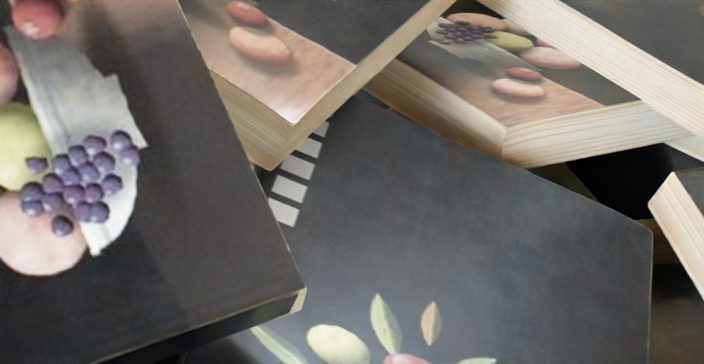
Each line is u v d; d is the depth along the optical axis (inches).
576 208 18.31
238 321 13.85
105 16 14.45
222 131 14.26
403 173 17.51
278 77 16.76
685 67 20.60
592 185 21.84
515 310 16.38
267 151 16.49
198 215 13.89
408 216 16.93
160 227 13.77
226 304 13.64
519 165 20.26
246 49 16.91
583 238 17.90
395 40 18.82
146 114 14.17
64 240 13.53
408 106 21.36
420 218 17.00
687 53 21.01
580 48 22.04
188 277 13.66
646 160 22.72
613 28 21.57
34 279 13.34
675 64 20.67
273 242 13.95
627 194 21.65
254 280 13.78
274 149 16.45
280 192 16.36
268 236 13.96
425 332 15.53
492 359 15.61
